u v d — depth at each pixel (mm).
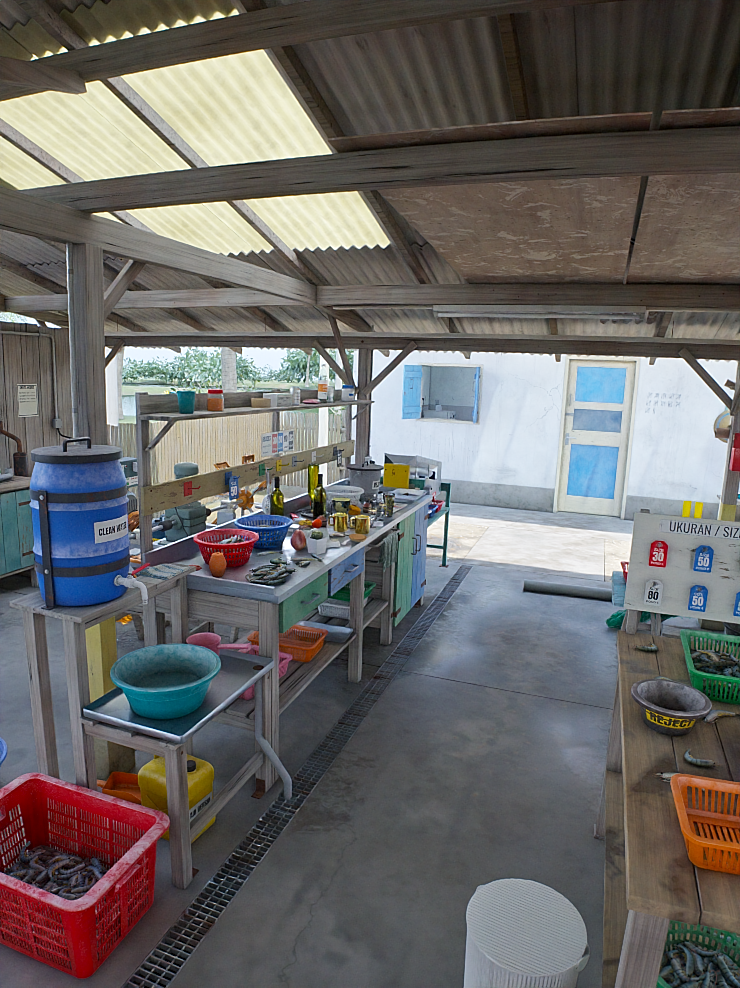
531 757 2881
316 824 2399
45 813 2110
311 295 4044
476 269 3392
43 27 2028
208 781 2311
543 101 2245
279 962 1795
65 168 3043
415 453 8886
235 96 2453
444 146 1752
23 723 2986
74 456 1980
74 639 2023
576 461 8270
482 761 2842
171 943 1857
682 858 1164
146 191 2106
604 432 8085
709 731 1616
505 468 8490
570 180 2000
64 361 5647
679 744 1555
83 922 1639
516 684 3588
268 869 2160
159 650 2310
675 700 1695
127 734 1998
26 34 2180
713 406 7500
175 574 2434
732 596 2100
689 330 4287
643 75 2079
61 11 2058
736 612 2081
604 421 8069
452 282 3999
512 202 2257
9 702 3169
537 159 1675
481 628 4392
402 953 1841
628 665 2003
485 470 8587
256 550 3073
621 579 4000
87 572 2049
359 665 3550
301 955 1823
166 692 1992
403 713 3241
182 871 2035
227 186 2001
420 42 2028
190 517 3776
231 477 3163
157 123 2566
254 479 3446
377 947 1860
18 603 2079
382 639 4075
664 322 4033
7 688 3308
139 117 2507
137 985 1694
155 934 1868
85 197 2195
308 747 2911
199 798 2279
